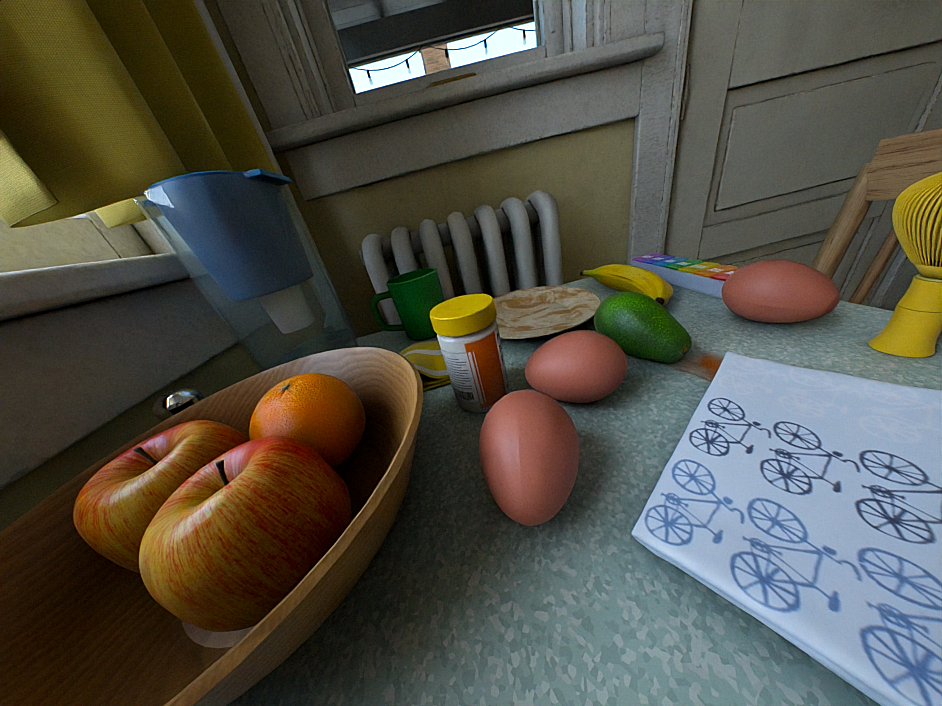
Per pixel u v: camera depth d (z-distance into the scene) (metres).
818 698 0.077
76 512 0.114
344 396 0.181
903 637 0.073
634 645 0.096
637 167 0.626
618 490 0.147
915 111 0.667
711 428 0.147
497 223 0.502
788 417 0.144
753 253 0.808
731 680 0.084
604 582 0.114
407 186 0.607
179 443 0.136
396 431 0.194
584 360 0.181
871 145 0.690
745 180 0.697
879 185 0.340
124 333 0.241
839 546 0.095
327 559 0.077
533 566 0.125
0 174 0.164
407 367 0.178
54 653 0.103
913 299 0.167
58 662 0.101
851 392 0.147
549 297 0.415
